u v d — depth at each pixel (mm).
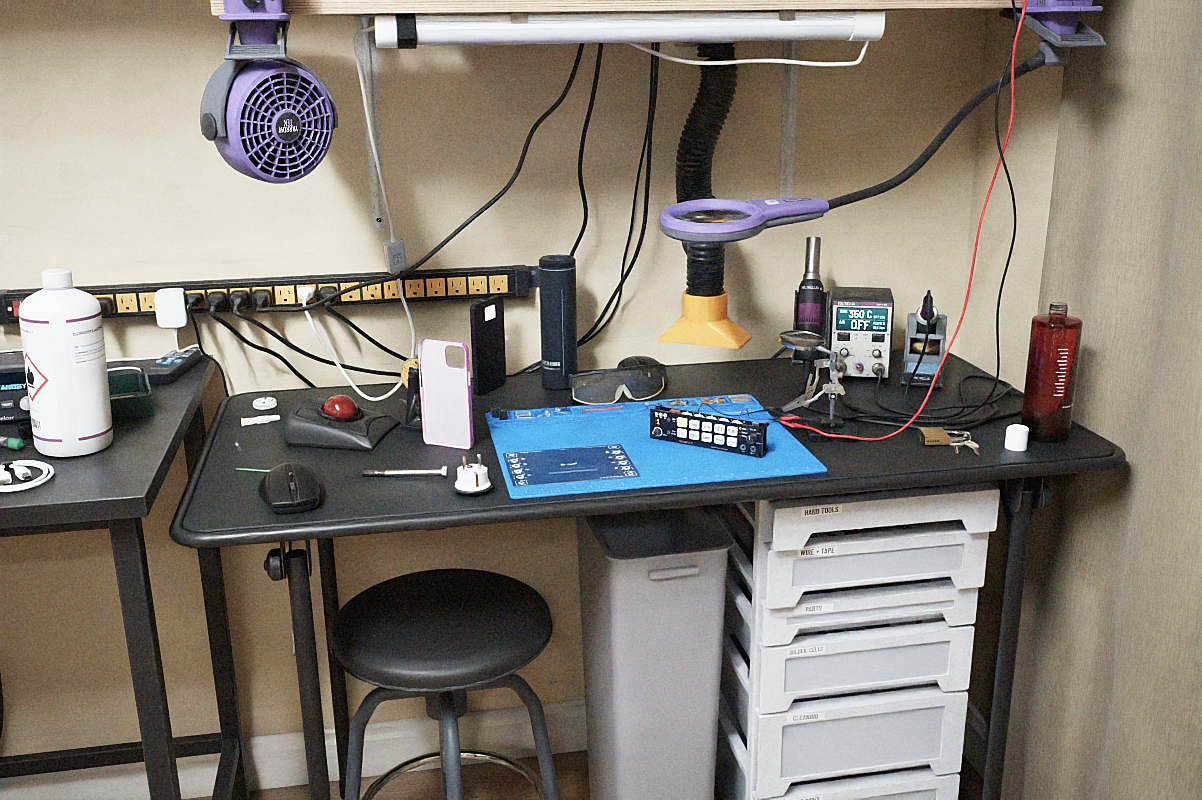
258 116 1250
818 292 1813
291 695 2021
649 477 1446
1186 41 1406
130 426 1480
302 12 1309
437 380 1548
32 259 1730
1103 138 1560
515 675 1681
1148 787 1505
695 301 1713
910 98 1912
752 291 1960
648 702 1639
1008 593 1571
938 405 1716
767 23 1423
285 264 1802
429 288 1817
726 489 1416
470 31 1361
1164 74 1448
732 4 1396
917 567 1618
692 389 1805
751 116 1871
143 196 1733
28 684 1926
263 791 2044
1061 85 1703
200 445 1785
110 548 1883
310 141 1303
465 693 1663
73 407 1353
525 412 1691
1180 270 1371
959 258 2014
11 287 1736
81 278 1751
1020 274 1849
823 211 1503
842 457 1515
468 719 2091
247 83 1232
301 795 2033
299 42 1711
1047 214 1762
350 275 1806
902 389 1793
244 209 1766
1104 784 1598
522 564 2030
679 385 1826
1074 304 1654
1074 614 1710
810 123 1892
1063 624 1730
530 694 1687
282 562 1351
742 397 1741
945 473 1462
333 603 1905
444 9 1336
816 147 1906
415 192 1807
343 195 1787
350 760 1664
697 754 1686
